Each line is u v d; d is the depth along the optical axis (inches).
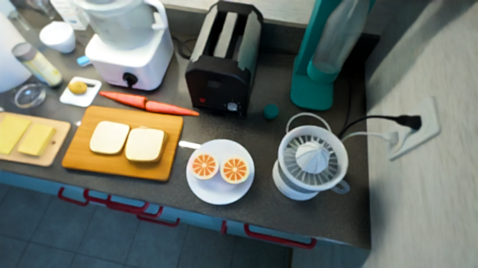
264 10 30.63
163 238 57.02
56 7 32.84
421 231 17.50
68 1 32.19
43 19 36.78
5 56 28.29
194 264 54.71
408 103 21.93
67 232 57.42
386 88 26.38
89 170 25.90
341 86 31.74
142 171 25.75
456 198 15.14
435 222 16.41
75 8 33.58
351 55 33.08
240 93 25.23
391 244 20.57
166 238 57.03
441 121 17.58
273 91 31.30
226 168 24.89
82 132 27.71
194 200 25.17
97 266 54.38
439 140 17.43
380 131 25.93
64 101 29.99
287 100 30.71
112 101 30.43
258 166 26.84
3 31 27.50
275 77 32.30
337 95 31.10
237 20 27.31
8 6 36.66
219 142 27.41
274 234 35.81
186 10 32.08
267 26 31.71
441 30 19.41
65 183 25.88
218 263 54.83
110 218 58.88
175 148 27.03
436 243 16.00
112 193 25.44
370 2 21.76
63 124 28.50
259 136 28.46
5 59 28.42
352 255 26.88
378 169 24.88
